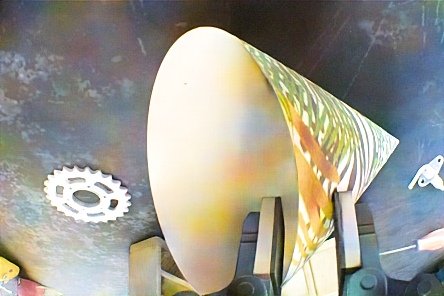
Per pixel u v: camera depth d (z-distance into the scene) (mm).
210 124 221
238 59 179
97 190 257
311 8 175
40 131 217
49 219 289
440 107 234
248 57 173
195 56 182
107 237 314
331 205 131
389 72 208
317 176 118
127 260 349
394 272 478
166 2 167
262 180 231
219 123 222
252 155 232
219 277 183
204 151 226
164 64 189
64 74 189
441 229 388
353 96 220
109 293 417
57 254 336
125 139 229
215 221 215
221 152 228
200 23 177
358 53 197
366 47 194
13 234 307
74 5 161
